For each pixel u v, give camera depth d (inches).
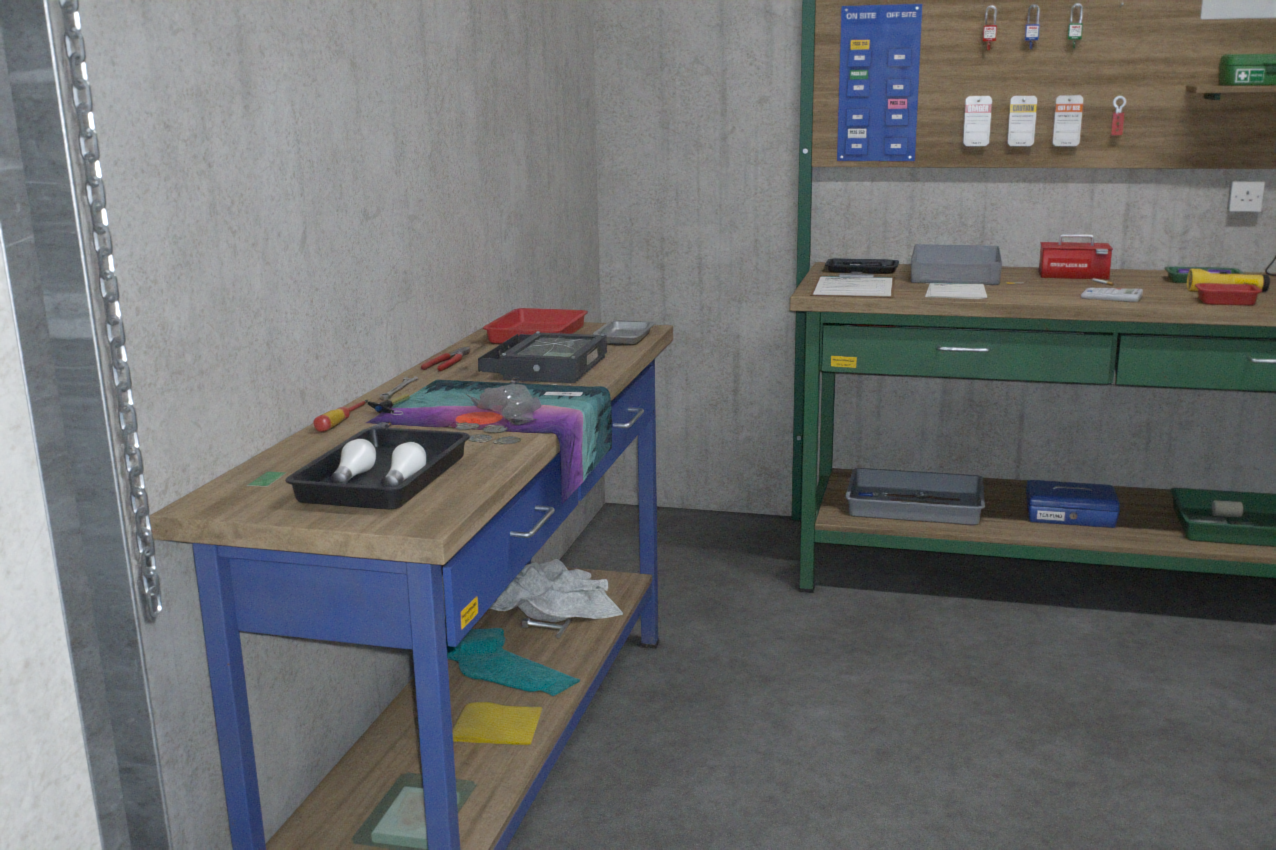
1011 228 149.53
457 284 116.97
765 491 167.28
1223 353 123.96
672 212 159.49
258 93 81.87
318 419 88.05
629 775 107.02
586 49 152.96
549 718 99.91
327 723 96.37
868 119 148.30
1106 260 138.50
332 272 93.10
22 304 37.97
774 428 164.40
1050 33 140.98
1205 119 139.49
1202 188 142.94
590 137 156.76
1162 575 146.15
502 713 100.41
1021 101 142.99
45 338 39.03
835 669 125.01
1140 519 140.45
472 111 118.17
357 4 94.54
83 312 41.12
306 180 88.59
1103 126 142.37
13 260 37.50
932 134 147.35
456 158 115.02
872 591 143.20
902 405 159.15
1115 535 135.90
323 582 74.35
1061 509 138.61
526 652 111.22
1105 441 153.98
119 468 70.11
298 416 89.37
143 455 72.17
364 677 102.28
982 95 144.70
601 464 103.77
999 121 145.05
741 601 141.16
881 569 149.33
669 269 161.77
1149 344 125.50
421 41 106.12
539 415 91.76
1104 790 103.56
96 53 66.28
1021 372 129.53
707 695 120.32
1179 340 124.66
